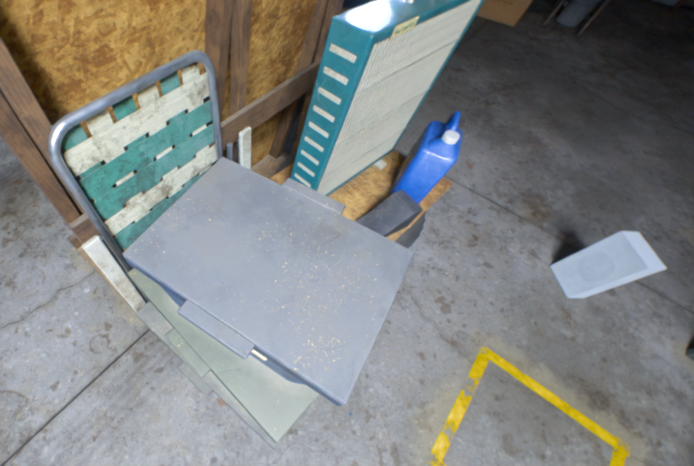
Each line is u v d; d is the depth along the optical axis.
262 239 0.452
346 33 0.554
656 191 1.614
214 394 1.091
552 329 1.214
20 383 1.102
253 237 0.454
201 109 0.732
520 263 1.370
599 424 1.038
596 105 2.019
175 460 0.989
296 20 0.955
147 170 0.721
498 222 1.488
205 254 0.439
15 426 1.032
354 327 0.386
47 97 0.546
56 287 1.296
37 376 1.115
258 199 0.491
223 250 0.442
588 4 2.489
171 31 0.645
